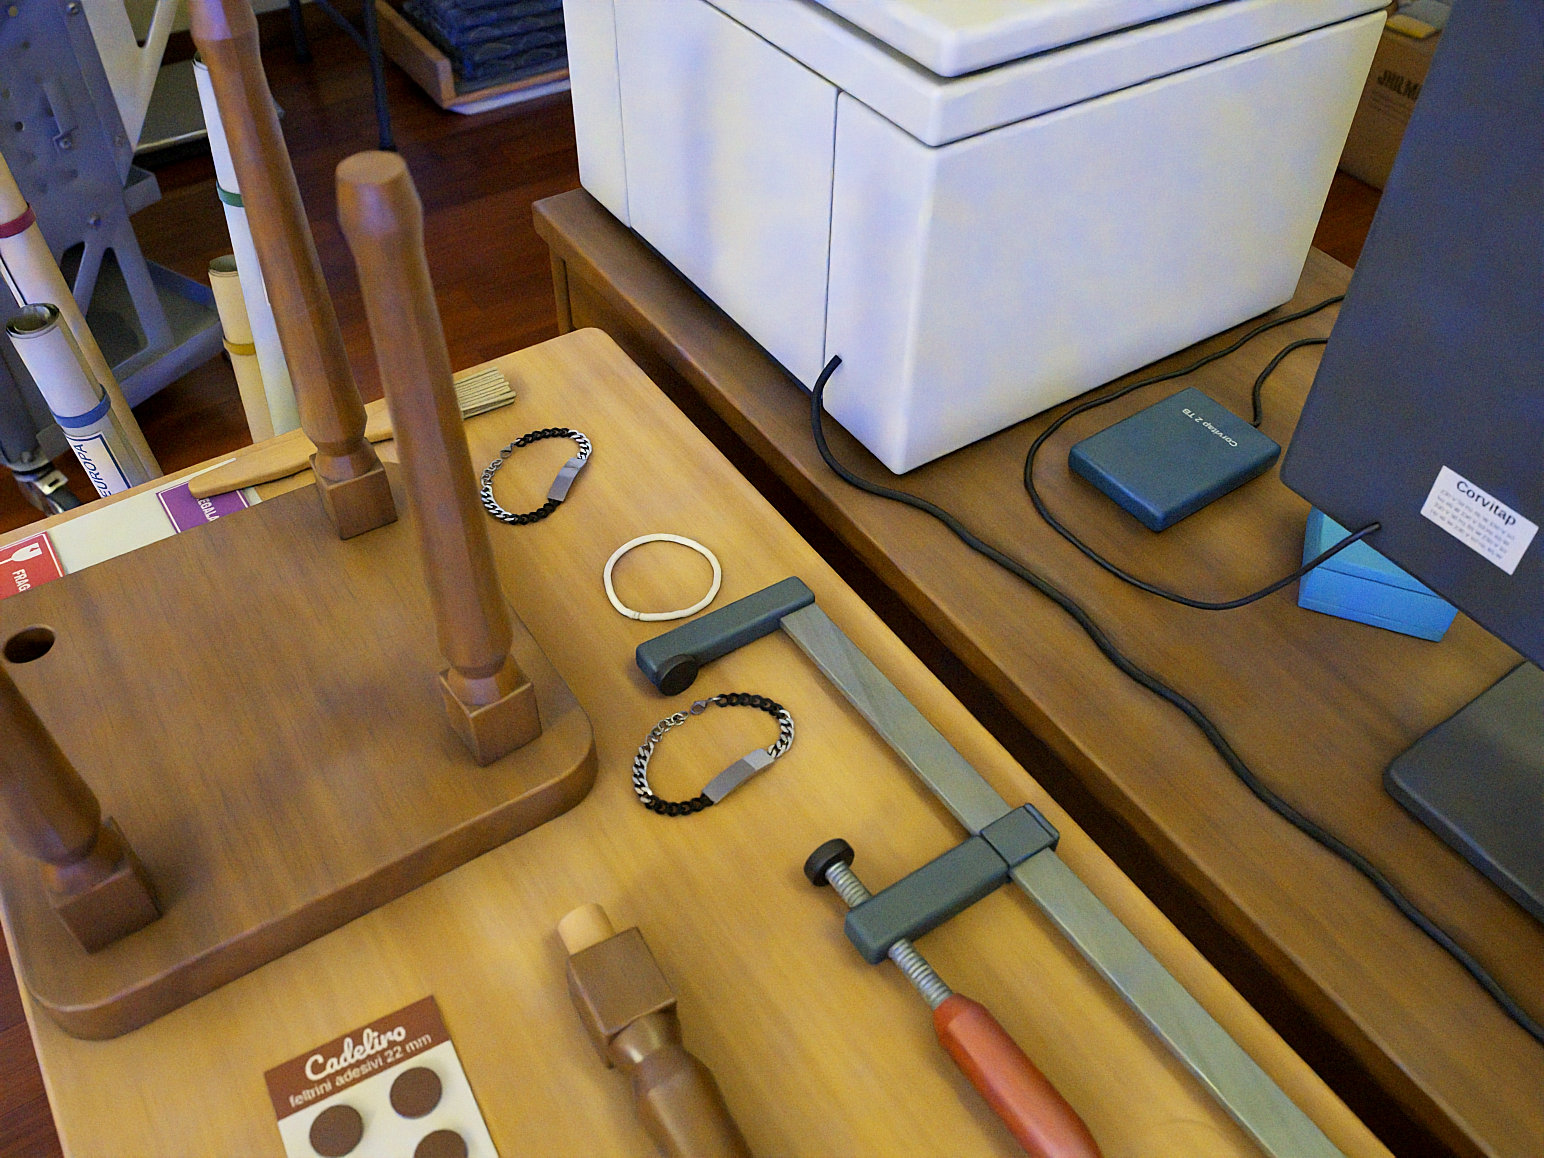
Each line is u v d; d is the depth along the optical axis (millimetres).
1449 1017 565
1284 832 633
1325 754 667
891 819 636
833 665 688
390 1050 548
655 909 599
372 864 579
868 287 745
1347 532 724
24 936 550
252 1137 521
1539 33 481
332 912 578
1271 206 853
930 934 592
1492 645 722
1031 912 601
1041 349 805
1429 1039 558
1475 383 563
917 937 581
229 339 1019
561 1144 522
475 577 540
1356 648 719
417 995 567
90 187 1654
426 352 462
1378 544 643
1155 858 650
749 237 844
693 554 764
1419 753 648
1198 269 850
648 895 604
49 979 536
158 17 1637
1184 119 745
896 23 636
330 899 571
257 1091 535
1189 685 699
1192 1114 534
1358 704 691
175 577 703
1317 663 711
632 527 779
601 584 745
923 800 644
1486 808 625
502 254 2315
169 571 706
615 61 909
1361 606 724
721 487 806
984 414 813
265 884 571
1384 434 614
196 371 2062
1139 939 591
